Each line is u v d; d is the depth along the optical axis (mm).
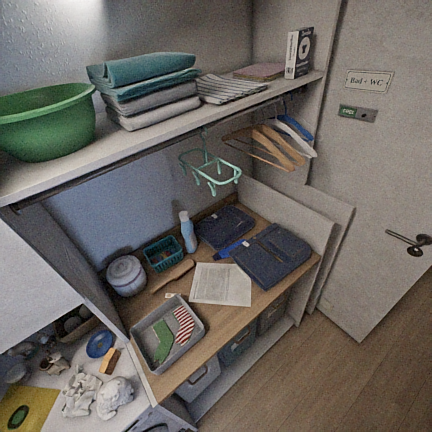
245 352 1566
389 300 1194
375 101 824
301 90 922
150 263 1108
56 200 856
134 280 1027
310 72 850
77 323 994
